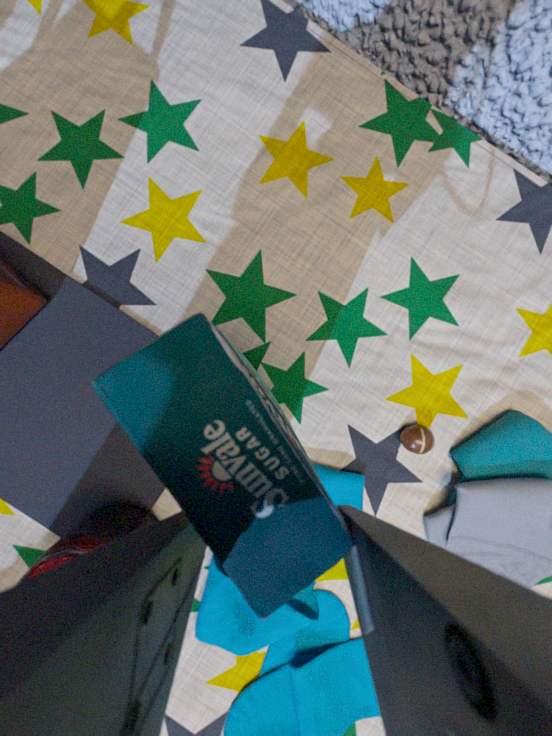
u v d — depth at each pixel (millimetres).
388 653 57
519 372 263
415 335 261
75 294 247
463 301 263
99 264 253
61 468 242
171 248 256
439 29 293
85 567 50
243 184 260
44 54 259
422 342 261
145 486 243
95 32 261
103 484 242
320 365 257
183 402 75
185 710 242
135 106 260
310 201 262
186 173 259
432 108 269
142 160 258
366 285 261
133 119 259
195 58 263
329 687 236
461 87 322
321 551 79
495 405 261
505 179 269
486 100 320
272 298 257
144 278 254
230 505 76
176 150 259
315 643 245
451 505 246
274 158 262
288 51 267
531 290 266
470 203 267
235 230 259
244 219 259
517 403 262
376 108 268
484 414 260
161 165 258
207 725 242
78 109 258
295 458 77
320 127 265
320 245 261
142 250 255
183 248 256
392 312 261
